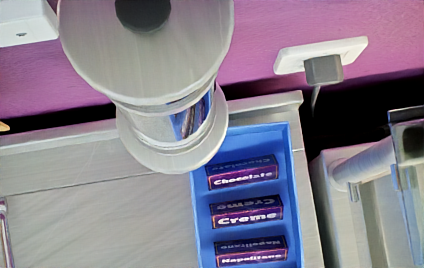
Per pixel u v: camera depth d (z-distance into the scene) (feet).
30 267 4.014
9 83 3.208
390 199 4.038
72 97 3.678
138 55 1.525
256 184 4.031
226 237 4.012
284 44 3.274
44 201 4.039
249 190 4.029
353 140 6.960
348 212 4.033
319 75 3.418
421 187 4.042
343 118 6.018
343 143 6.959
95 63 1.525
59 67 3.072
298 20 2.924
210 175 3.891
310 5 2.747
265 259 3.963
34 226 4.030
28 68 3.013
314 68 3.421
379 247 4.020
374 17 3.056
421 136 2.679
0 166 4.052
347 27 3.150
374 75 4.346
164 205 4.037
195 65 1.525
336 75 3.418
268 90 4.299
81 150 4.057
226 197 4.026
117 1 1.465
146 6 1.461
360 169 3.363
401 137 2.678
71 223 4.030
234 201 4.010
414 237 4.024
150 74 1.523
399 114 6.316
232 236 4.012
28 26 2.230
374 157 3.048
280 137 4.048
